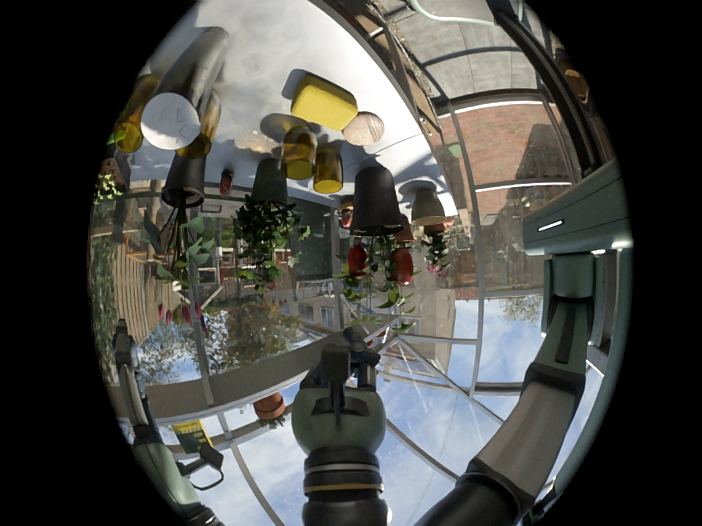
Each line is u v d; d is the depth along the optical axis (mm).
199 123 82
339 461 76
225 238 4096
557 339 106
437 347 8688
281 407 411
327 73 181
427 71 728
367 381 161
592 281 89
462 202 1762
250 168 378
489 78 591
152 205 426
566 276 153
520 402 82
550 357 93
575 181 363
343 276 575
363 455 83
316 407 113
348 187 611
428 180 569
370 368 179
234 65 107
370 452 92
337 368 92
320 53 143
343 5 233
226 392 295
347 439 94
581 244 89
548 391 66
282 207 446
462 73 655
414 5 222
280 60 136
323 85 188
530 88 429
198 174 211
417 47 563
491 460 53
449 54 547
